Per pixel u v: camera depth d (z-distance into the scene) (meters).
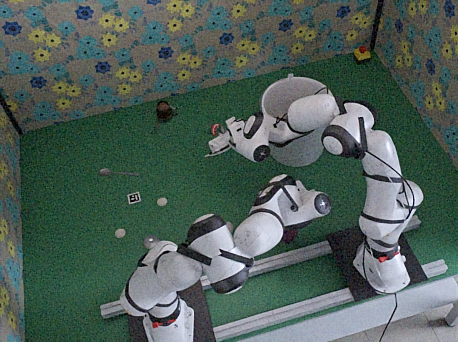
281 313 1.888
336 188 2.249
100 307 1.938
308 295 1.959
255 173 2.325
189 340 1.826
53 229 2.208
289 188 1.672
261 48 2.583
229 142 1.989
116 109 2.757
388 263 1.865
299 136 1.858
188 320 1.870
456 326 2.623
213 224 1.369
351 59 2.746
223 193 2.269
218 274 1.358
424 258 2.023
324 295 1.913
